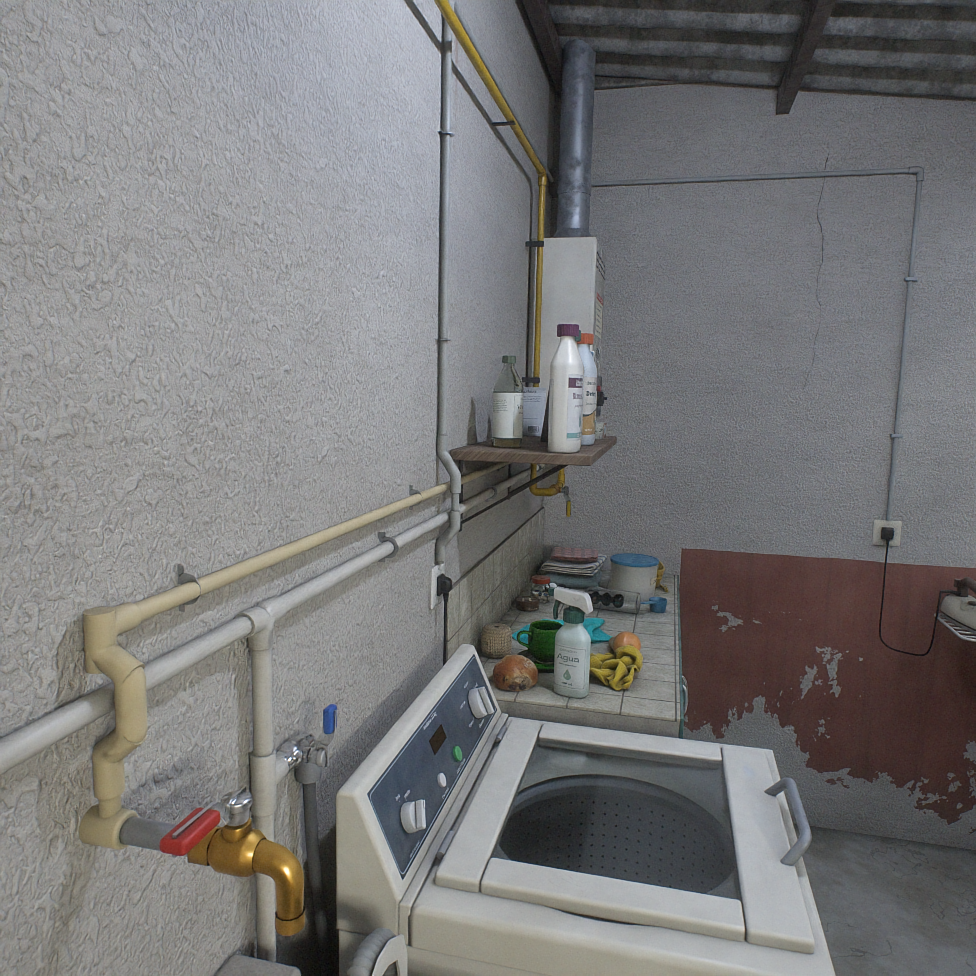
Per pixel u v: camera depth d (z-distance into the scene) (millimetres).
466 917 892
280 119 848
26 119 522
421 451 1391
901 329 2412
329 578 973
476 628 1829
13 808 541
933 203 2349
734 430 2572
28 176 526
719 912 883
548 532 2772
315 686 1010
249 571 789
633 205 2563
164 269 670
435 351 1442
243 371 802
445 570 1585
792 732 2647
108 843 598
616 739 1319
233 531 799
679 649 1894
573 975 863
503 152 1897
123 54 608
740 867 970
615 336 2630
